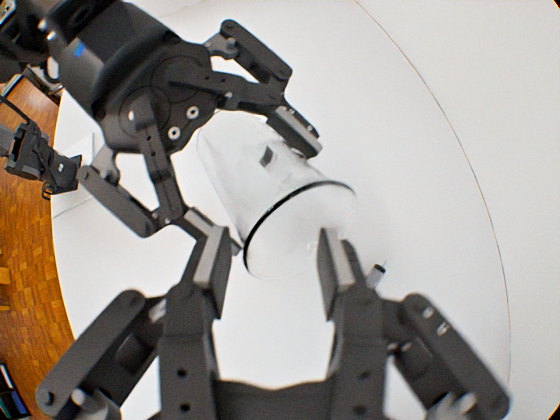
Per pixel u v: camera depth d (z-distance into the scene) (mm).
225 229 107
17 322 1068
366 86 442
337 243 100
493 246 366
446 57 344
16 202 1300
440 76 388
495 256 361
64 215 405
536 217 249
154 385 332
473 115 346
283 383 334
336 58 460
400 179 400
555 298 195
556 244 203
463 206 386
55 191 403
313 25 486
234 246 140
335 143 416
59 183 375
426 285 360
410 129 420
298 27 485
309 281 370
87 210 405
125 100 117
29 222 1255
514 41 172
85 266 381
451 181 396
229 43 132
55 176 352
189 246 386
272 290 369
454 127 413
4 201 1314
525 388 212
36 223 1250
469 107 348
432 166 403
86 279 376
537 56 143
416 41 401
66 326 1091
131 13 95
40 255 1197
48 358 1020
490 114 301
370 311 68
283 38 476
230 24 129
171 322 63
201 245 103
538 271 249
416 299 69
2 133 203
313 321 356
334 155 411
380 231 382
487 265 359
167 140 126
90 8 51
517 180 283
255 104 157
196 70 122
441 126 421
